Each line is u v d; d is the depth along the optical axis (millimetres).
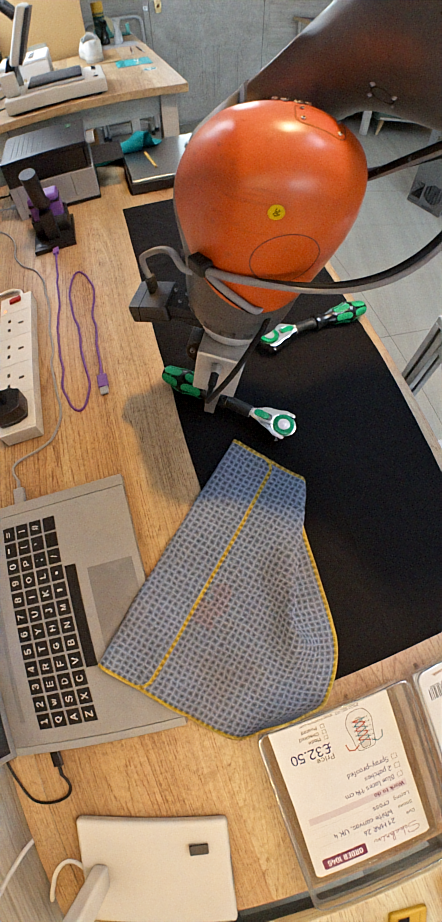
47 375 558
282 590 422
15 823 339
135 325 593
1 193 795
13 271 659
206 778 360
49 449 510
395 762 357
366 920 278
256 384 548
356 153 172
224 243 217
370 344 580
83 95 709
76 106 719
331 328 585
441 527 469
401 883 299
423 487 490
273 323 320
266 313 296
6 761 328
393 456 507
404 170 2163
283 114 156
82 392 545
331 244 223
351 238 1786
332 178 175
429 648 412
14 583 426
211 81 2114
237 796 351
